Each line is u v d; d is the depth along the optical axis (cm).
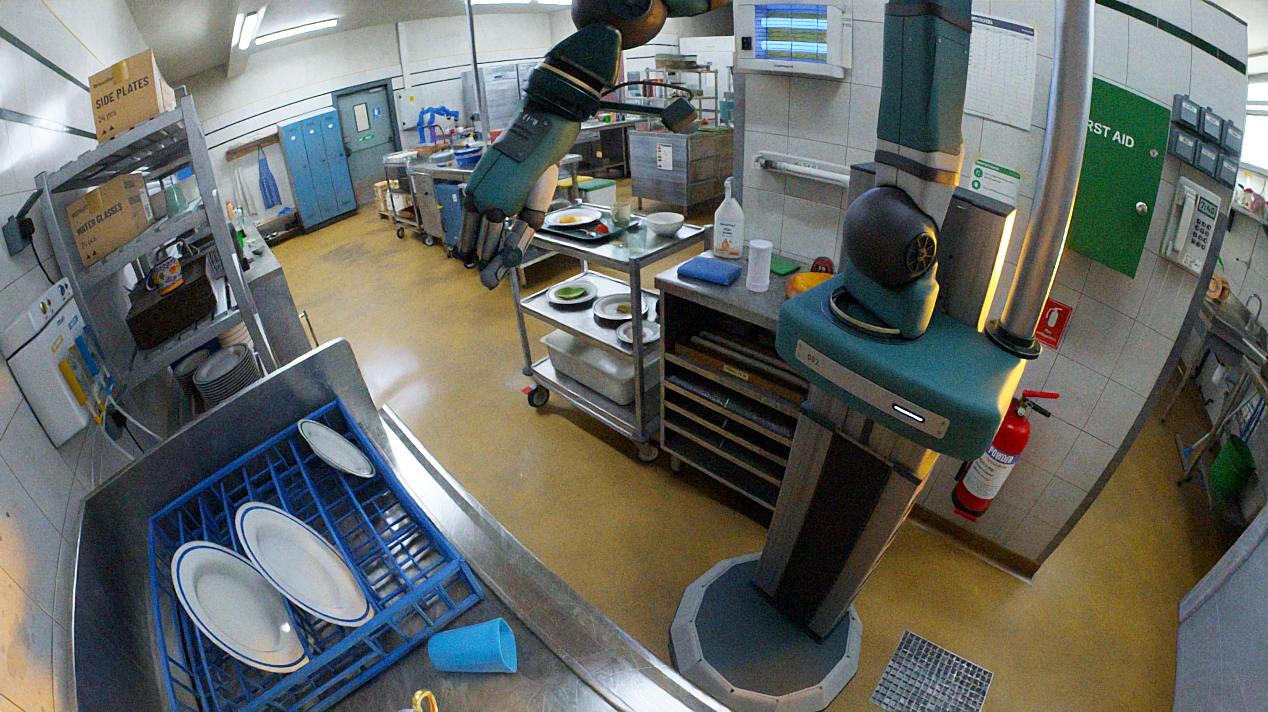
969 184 97.8
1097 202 64.5
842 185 122.6
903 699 113.9
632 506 179.3
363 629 43.6
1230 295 136.4
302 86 516.0
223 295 108.2
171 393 120.6
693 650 107.2
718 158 463.8
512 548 64.5
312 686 43.2
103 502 44.5
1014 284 43.8
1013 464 108.4
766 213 150.1
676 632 115.8
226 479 66.5
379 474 74.9
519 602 57.8
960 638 115.6
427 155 427.6
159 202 105.1
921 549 148.5
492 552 64.5
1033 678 93.9
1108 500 142.8
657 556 159.9
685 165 429.5
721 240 147.1
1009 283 101.4
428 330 303.4
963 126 91.0
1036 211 37.5
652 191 473.8
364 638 44.0
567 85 29.4
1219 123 29.7
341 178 596.9
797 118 124.7
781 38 110.9
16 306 32.8
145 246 70.4
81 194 71.9
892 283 46.8
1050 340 97.3
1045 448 109.1
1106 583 110.5
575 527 171.9
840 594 92.1
